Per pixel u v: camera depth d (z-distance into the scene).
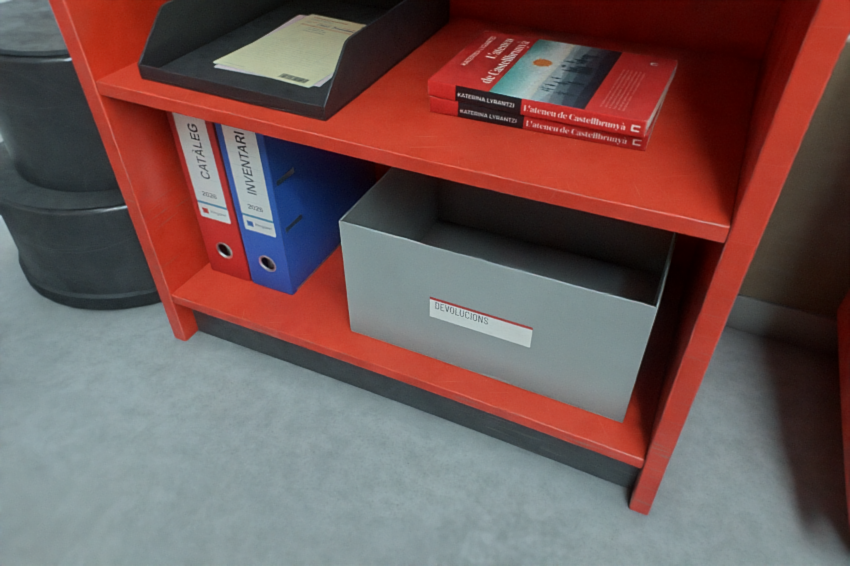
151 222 0.938
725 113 0.730
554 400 0.853
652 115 0.664
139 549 0.811
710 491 0.871
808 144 0.892
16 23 1.007
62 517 0.845
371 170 1.150
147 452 0.918
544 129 0.693
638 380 0.881
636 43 0.893
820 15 0.446
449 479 0.882
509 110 0.695
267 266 1.058
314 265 1.051
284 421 0.957
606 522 0.836
